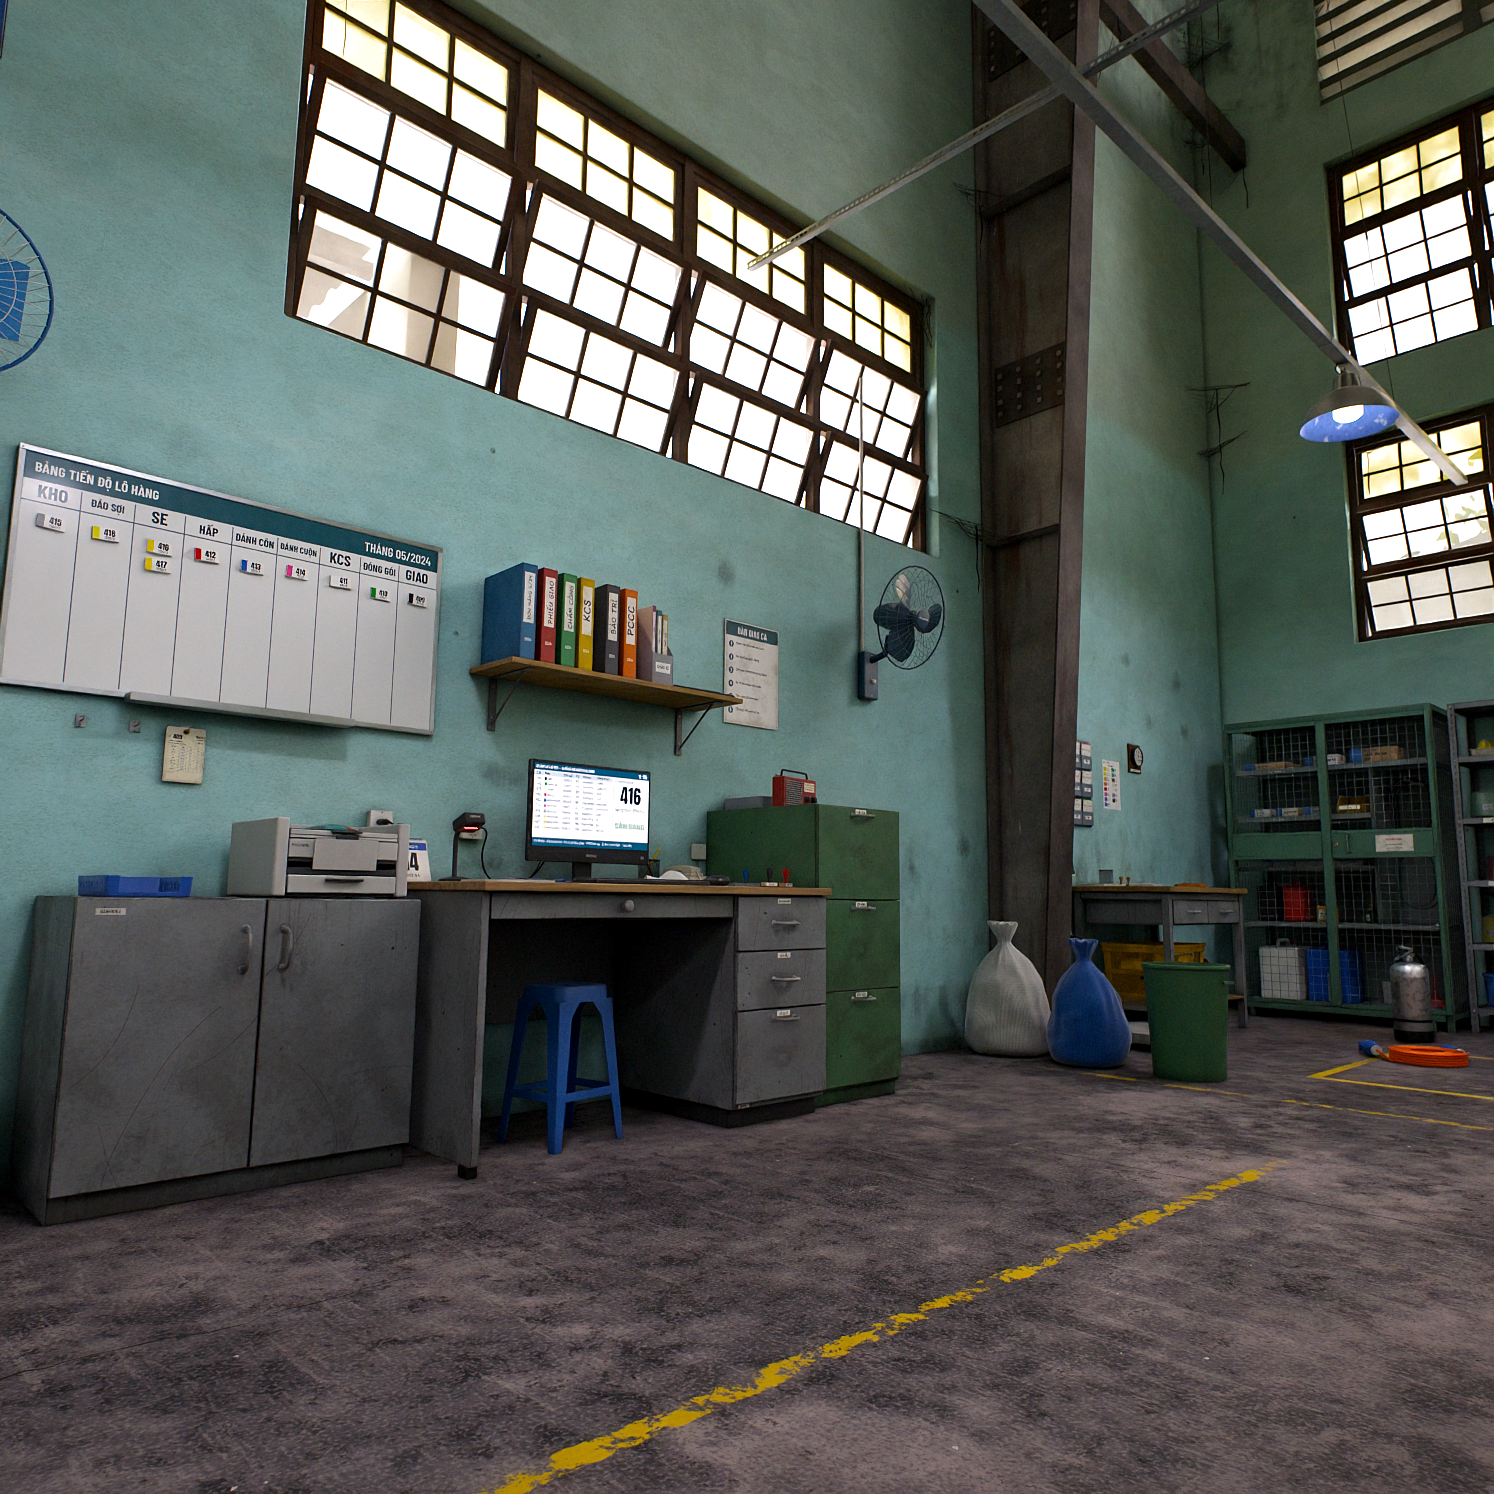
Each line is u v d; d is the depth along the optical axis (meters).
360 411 3.372
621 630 3.699
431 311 3.691
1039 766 5.486
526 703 3.697
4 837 2.629
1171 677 7.226
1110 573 6.755
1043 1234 2.310
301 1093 2.649
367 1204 2.476
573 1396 1.539
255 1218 2.360
